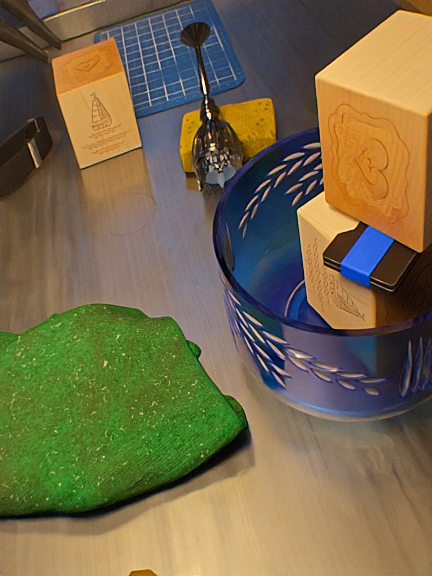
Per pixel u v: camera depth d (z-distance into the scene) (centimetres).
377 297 38.9
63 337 47.0
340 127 37.1
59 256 62.0
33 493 40.9
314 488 40.0
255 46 84.8
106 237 62.6
